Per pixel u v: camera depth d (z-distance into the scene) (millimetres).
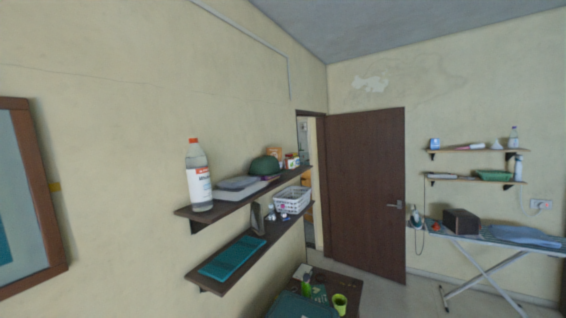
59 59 521
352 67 2418
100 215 590
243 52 1162
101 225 592
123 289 637
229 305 1042
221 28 1015
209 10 936
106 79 606
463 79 1938
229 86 1060
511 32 1737
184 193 826
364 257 2503
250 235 1094
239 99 1127
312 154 2857
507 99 1811
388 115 2099
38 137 489
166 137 763
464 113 1972
